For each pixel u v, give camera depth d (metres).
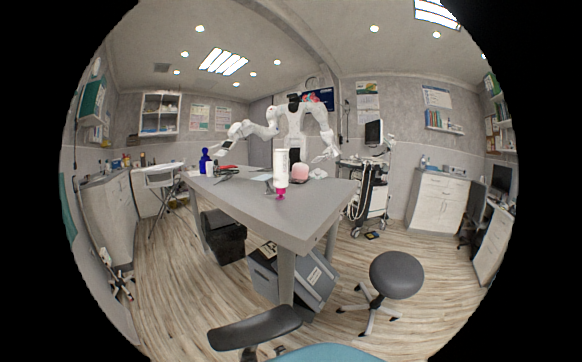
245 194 0.519
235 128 0.860
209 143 2.779
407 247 1.086
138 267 0.581
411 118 1.430
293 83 2.410
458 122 0.865
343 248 1.302
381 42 0.862
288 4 0.573
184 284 0.684
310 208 0.405
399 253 0.538
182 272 0.798
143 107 1.292
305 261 0.714
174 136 2.097
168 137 1.995
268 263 0.683
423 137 1.364
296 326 0.163
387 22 0.508
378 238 1.381
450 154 1.081
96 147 0.444
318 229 0.298
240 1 0.429
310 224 0.315
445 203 0.964
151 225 1.318
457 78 0.551
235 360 0.214
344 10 0.559
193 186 0.699
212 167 0.843
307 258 0.737
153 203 1.529
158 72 1.073
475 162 0.716
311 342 0.388
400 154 1.649
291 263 0.381
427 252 0.880
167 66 1.055
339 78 1.956
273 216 0.353
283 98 2.782
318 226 0.305
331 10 0.599
